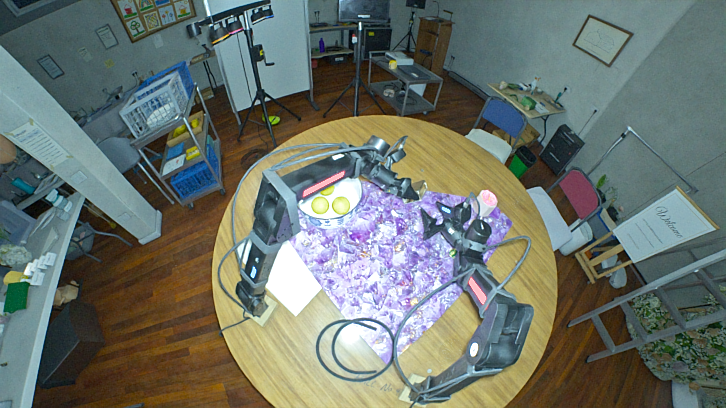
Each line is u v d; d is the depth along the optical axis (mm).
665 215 619
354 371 529
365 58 3315
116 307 1037
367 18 1183
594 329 1069
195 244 1475
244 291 495
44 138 429
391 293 670
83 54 1198
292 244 749
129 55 1663
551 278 684
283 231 419
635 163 1215
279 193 379
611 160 1503
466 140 1114
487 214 831
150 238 1416
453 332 601
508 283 686
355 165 536
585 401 744
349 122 1131
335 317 628
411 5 2791
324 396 486
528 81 2263
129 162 1205
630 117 1120
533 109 1586
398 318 625
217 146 1894
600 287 1291
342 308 639
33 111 350
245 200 843
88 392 598
